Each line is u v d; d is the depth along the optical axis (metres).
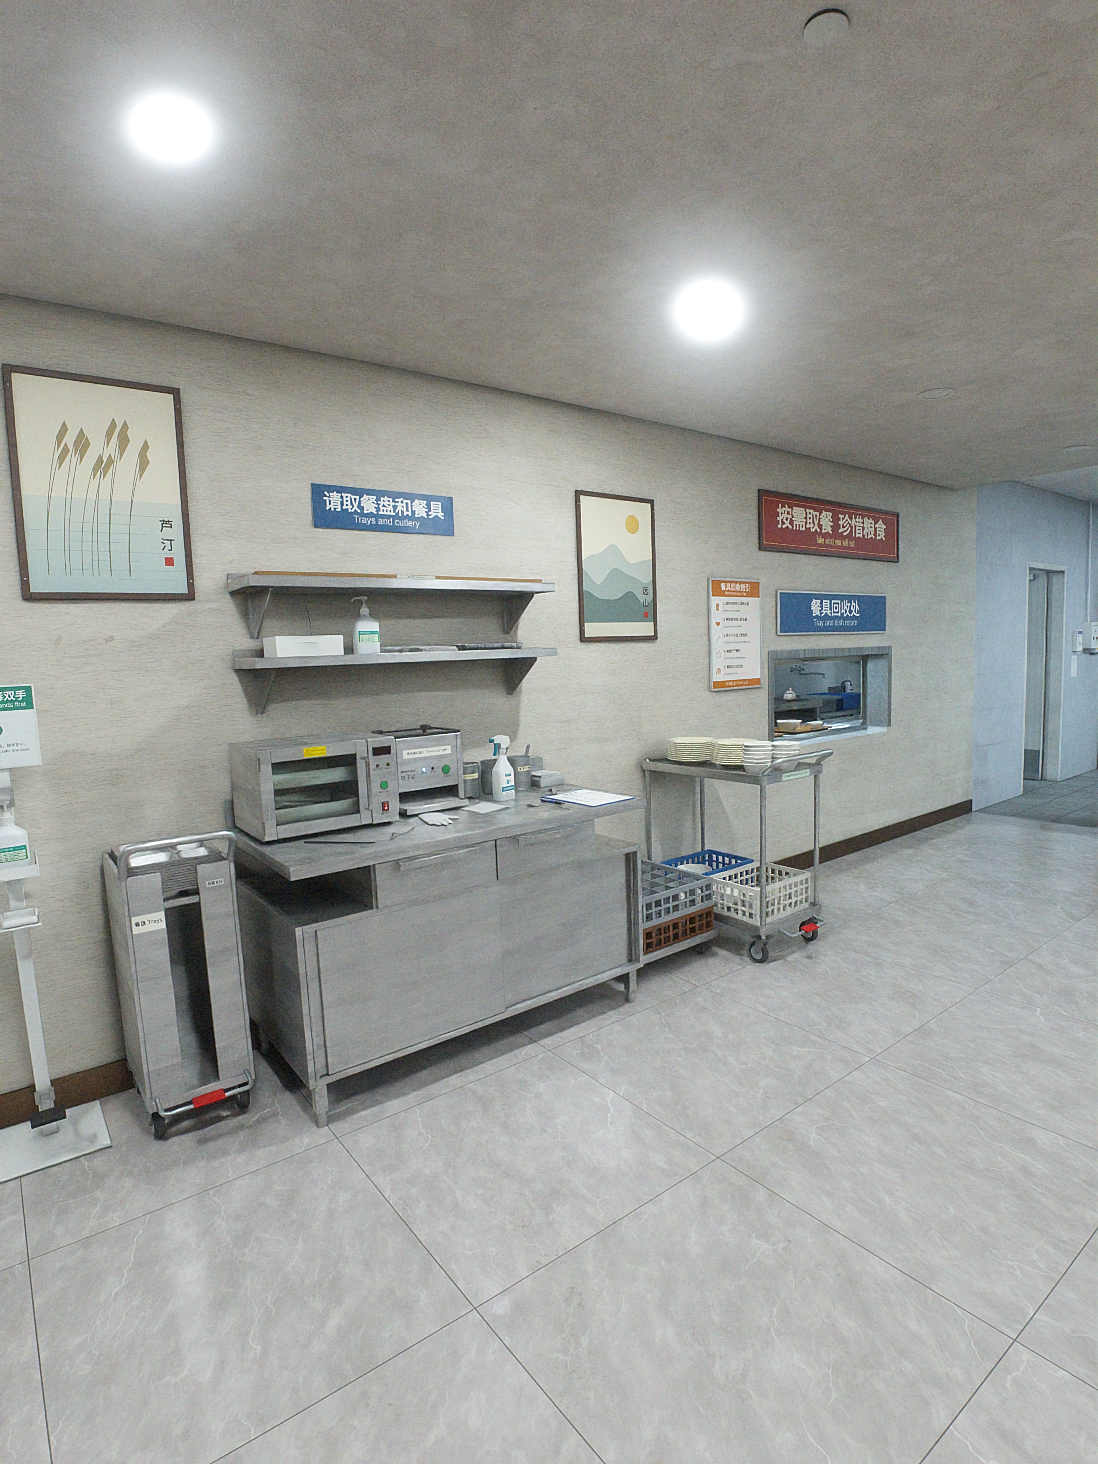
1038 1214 1.844
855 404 3.658
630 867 3.079
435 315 2.546
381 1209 1.973
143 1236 1.886
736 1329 1.571
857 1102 2.362
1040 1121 2.211
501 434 3.312
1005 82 1.506
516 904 2.735
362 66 1.426
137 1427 1.383
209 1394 1.453
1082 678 7.674
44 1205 2.000
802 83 1.511
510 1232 1.879
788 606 4.598
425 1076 2.617
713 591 4.185
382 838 2.491
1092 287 2.440
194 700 2.636
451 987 2.565
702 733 4.222
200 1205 1.999
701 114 1.601
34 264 2.067
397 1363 1.519
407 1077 2.614
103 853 2.451
